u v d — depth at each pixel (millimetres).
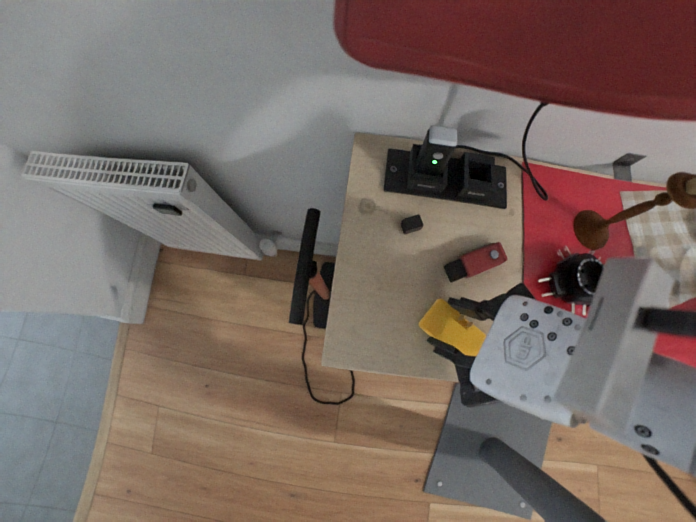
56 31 336
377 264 405
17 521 1090
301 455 1139
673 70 145
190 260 1314
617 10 124
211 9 290
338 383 1200
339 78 375
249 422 1168
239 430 1161
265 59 355
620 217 350
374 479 1114
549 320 267
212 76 390
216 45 337
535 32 140
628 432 193
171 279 1297
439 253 407
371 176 431
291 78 384
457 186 420
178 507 1092
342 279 401
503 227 413
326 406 1181
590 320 157
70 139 599
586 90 164
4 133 611
